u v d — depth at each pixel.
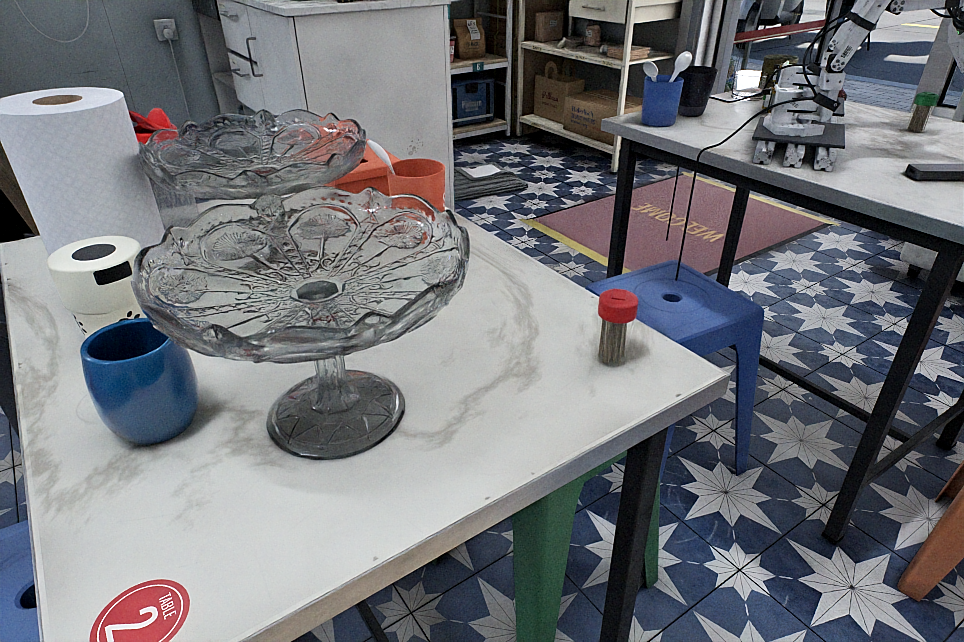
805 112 1.236
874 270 2.415
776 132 1.240
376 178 1.003
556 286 0.809
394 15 2.232
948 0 1.083
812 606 1.242
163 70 3.055
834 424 1.684
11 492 1.502
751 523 1.410
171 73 3.079
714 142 1.326
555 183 3.240
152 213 0.758
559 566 1.033
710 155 1.275
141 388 0.525
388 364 0.668
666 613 1.229
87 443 0.570
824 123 1.304
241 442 0.569
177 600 0.438
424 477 0.531
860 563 1.325
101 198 0.697
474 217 2.873
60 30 2.780
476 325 0.731
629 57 3.052
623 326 0.641
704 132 1.388
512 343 0.700
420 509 0.503
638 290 1.392
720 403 1.758
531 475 0.533
